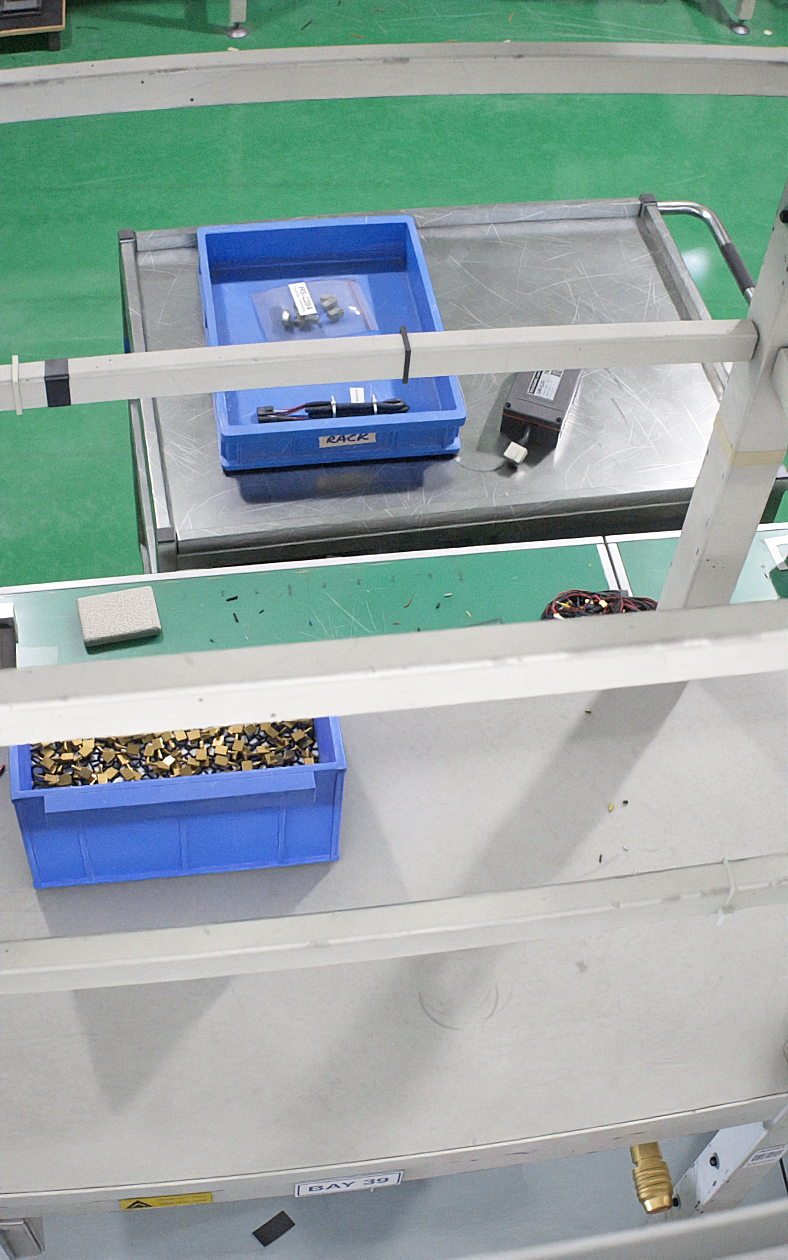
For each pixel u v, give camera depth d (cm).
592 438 207.0
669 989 106.3
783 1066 103.2
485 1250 143.7
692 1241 30.6
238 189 357.6
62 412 312.3
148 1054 101.0
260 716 56.0
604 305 222.8
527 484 201.3
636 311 222.6
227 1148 97.5
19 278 335.3
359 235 219.9
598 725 118.9
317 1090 100.4
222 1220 143.7
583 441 206.5
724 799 115.7
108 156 362.9
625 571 194.2
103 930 106.0
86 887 107.9
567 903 73.8
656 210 233.1
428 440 201.2
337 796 103.1
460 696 57.0
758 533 199.4
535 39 406.1
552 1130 99.8
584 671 57.1
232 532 190.0
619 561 194.9
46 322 327.4
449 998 105.0
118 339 325.5
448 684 56.3
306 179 361.4
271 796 99.5
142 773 109.1
